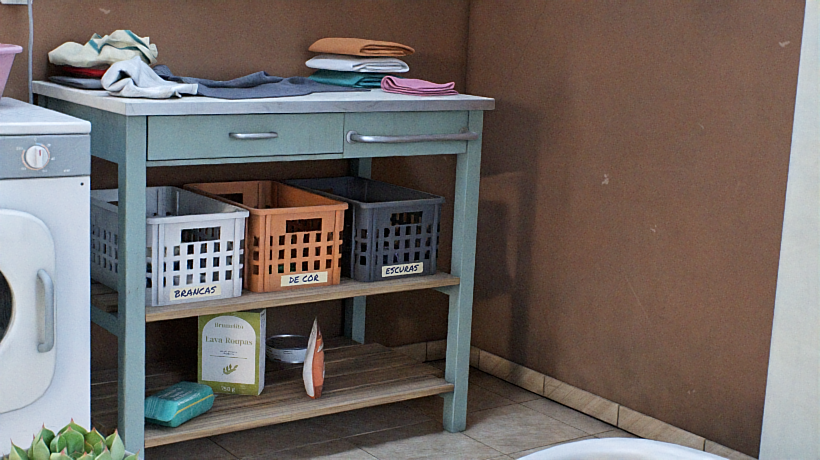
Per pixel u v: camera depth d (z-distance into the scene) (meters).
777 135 2.835
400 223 3.298
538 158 3.508
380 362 3.362
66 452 0.645
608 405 3.335
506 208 3.638
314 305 3.572
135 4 3.094
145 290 2.709
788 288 2.086
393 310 3.746
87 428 2.550
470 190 3.113
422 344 3.824
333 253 2.978
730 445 3.012
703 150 3.016
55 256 2.419
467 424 3.296
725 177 2.967
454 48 3.707
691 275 3.075
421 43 3.632
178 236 2.715
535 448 3.140
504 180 3.636
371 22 3.517
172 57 3.178
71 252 2.463
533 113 3.511
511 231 3.626
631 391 3.273
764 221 2.882
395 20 3.564
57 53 2.868
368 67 3.203
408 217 3.267
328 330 3.617
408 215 3.267
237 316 3.001
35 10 2.950
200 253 3.007
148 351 3.285
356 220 3.030
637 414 3.249
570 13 3.360
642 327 3.224
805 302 2.060
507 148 3.615
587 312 3.389
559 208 3.451
